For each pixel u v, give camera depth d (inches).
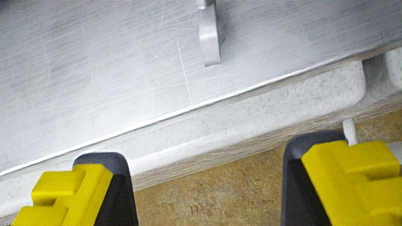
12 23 14.01
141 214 49.99
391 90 14.62
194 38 12.88
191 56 12.92
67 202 3.35
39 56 13.87
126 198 3.68
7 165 14.26
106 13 13.38
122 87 13.38
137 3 13.17
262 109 14.63
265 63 12.51
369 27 11.92
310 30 12.23
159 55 13.11
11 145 14.20
